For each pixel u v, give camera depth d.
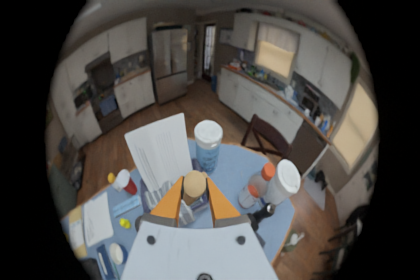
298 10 0.624
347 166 0.725
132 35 1.354
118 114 1.854
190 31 2.550
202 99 2.952
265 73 2.031
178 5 1.638
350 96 0.492
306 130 1.225
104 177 1.110
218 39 2.627
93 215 0.203
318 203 1.071
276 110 1.627
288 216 0.366
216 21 2.313
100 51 0.913
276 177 0.320
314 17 0.463
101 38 0.761
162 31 1.516
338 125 0.890
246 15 1.415
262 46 1.792
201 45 3.313
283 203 0.418
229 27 2.150
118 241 0.208
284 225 0.340
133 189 0.367
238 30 1.757
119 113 1.868
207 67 3.773
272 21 1.123
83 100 0.936
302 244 0.710
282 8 0.879
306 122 1.191
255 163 0.584
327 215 0.836
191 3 1.619
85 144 1.344
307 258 0.511
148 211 0.297
